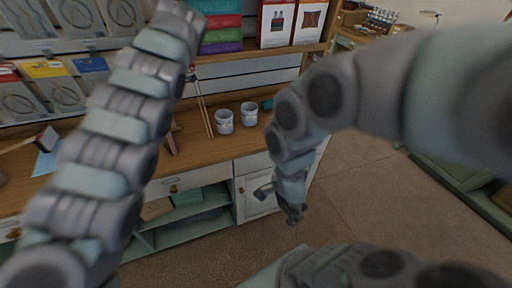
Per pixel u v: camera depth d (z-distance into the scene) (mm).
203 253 1340
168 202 1080
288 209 435
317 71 195
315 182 1777
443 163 1707
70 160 250
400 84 138
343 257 335
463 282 188
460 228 1517
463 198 1672
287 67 1117
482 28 106
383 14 2315
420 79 125
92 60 701
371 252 299
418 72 126
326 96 191
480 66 102
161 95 302
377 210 1603
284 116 267
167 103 309
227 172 928
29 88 714
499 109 95
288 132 279
